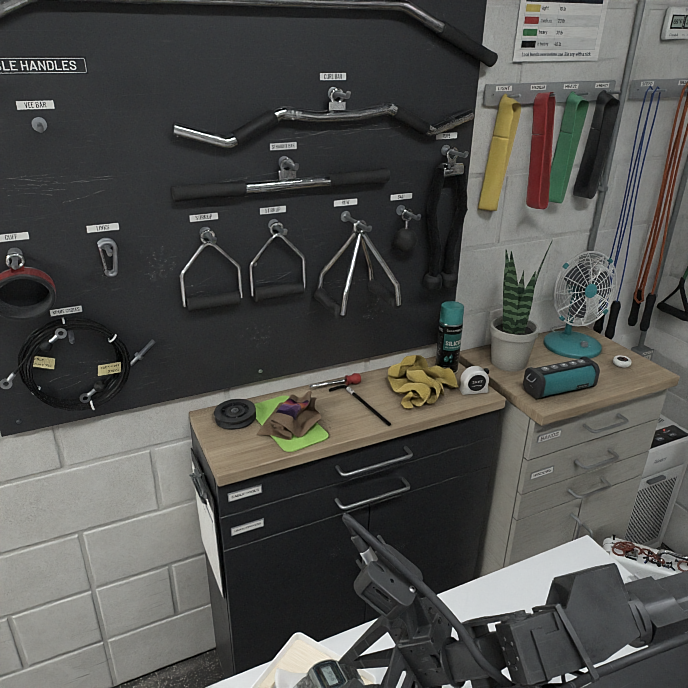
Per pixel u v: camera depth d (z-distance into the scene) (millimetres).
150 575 1739
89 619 1711
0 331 1281
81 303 1328
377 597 523
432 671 533
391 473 1602
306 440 1457
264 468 1390
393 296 1508
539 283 1917
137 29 1162
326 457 1481
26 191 1195
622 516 2005
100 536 1613
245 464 1380
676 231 2091
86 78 1159
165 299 1404
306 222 1474
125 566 1688
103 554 1641
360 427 1514
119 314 1373
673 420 2264
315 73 1337
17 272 1210
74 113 1175
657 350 2271
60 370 1369
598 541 2006
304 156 1404
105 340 1384
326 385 1667
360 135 1441
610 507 1949
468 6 1423
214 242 1313
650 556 1835
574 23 1574
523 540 1815
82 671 1778
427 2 1378
